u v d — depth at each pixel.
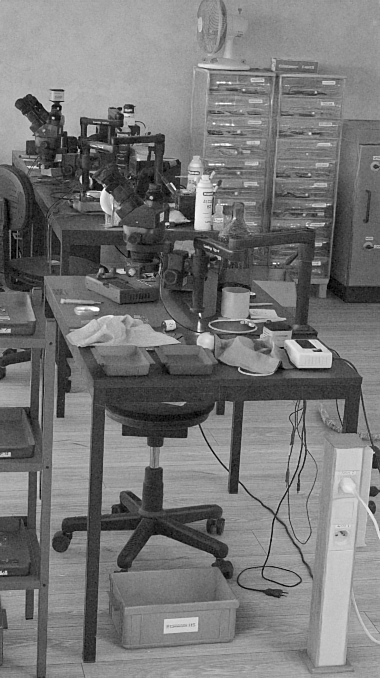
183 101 7.280
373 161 6.996
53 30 7.035
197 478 4.598
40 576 3.176
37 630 3.231
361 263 7.136
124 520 3.932
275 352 3.327
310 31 7.324
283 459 4.826
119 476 4.577
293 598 3.743
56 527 4.132
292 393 3.257
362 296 7.273
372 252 7.132
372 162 6.996
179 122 7.306
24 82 7.075
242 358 3.336
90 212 5.312
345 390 3.284
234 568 3.912
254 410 5.359
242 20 6.975
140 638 3.404
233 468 4.452
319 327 6.711
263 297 4.055
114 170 3.641
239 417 4.407
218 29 6.847
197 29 7.011
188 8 7.152
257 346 3.410
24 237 6.802
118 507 4.182
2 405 5.253
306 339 3.603
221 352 3.391
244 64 6.996
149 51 7.169
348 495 3.246
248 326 3.705
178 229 5.072
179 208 5.208
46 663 3.322
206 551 3.839
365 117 7.521
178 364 3.201
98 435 3.178
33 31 7.015
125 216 3.583
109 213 5.036
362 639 3.531
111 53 7.130
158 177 5.604
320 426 5.208
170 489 4.486
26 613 3.532
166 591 3.611
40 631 3.214
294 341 3.403
